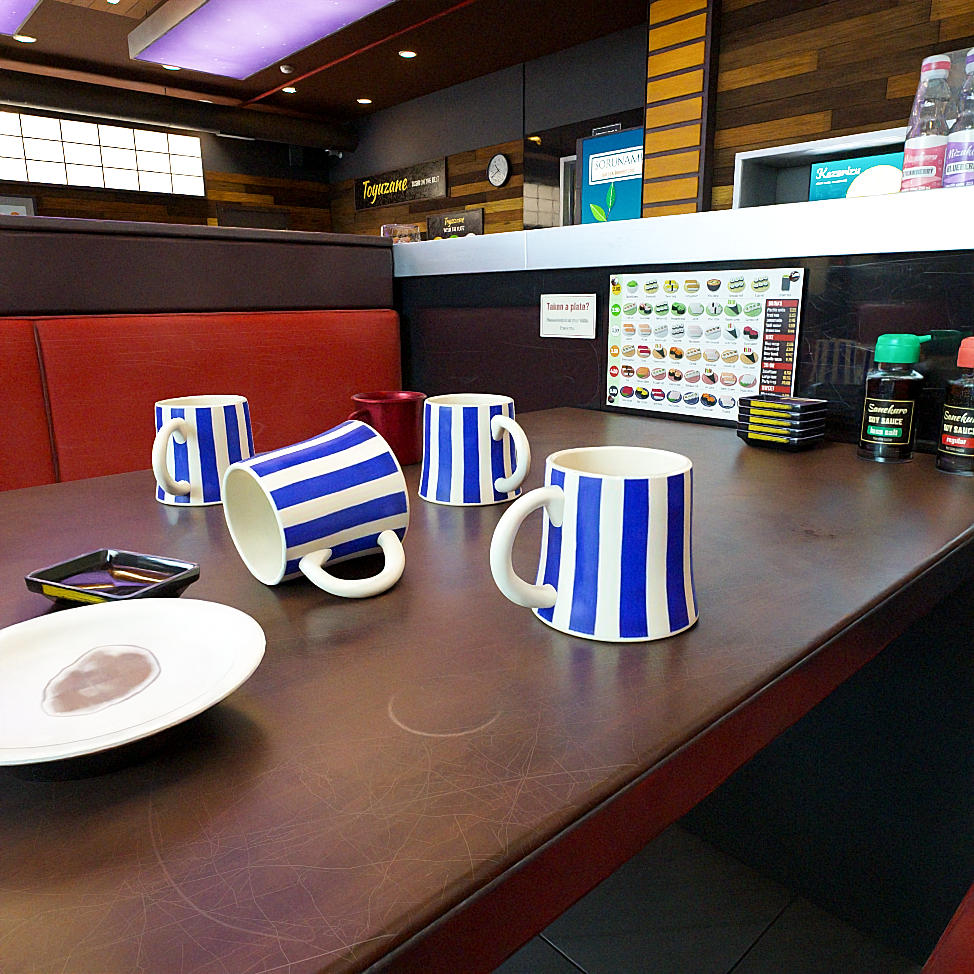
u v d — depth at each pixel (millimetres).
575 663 392
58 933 224
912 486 755
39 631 372
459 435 686
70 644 374
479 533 614
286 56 5373
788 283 1011
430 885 243
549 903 275
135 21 5441
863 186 3817
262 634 360
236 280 1406
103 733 296
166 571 496
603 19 5512
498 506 694
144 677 340
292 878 246
